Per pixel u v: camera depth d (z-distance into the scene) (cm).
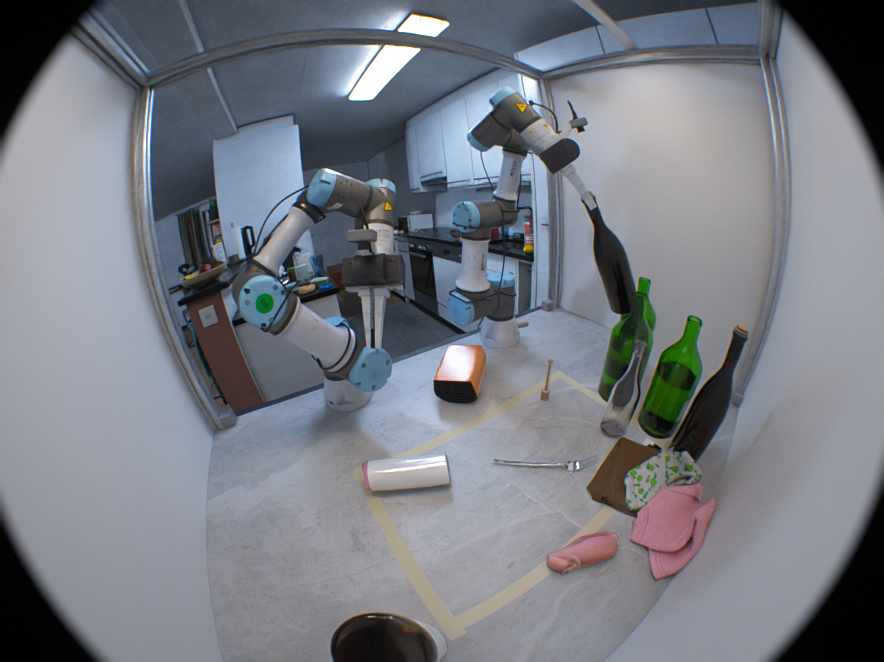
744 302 38.3
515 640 16.9
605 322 88.3
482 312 73.2
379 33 38.4
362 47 92.0
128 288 27.9
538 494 39.2
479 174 197.6
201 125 108.3
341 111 194.9
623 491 34.0
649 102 40.6
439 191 313.8
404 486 41.1
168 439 31.9
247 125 149.0
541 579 25.1
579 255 90.2
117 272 23.9
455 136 202.4
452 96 184.2
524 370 72.2
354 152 393.7
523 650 15.1
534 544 30.9
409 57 107.0
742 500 13.2
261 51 28.9
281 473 45.8
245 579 22.8
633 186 60.8
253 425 58.6
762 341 32.3
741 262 36.6
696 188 42.1
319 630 18.1
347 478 45.8
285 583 24.5
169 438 32.4
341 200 38.9
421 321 303.6
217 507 34.8
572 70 52.6
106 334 19.9
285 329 38.3
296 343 42.0
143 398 27.8
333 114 197.6
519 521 35.2
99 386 16.0
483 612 22.0
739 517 11.4
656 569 18.7
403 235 299.6
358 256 41.5
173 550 16.8
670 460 34.2
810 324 9.6
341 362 46.8
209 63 23.1
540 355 77.7
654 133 45.5
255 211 187.1
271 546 30.3
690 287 54.6
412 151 271.7
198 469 38.6
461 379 59.3
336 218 511.5
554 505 36.5
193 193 275.3
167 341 42.4
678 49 19.4
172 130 88.1
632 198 62.9
